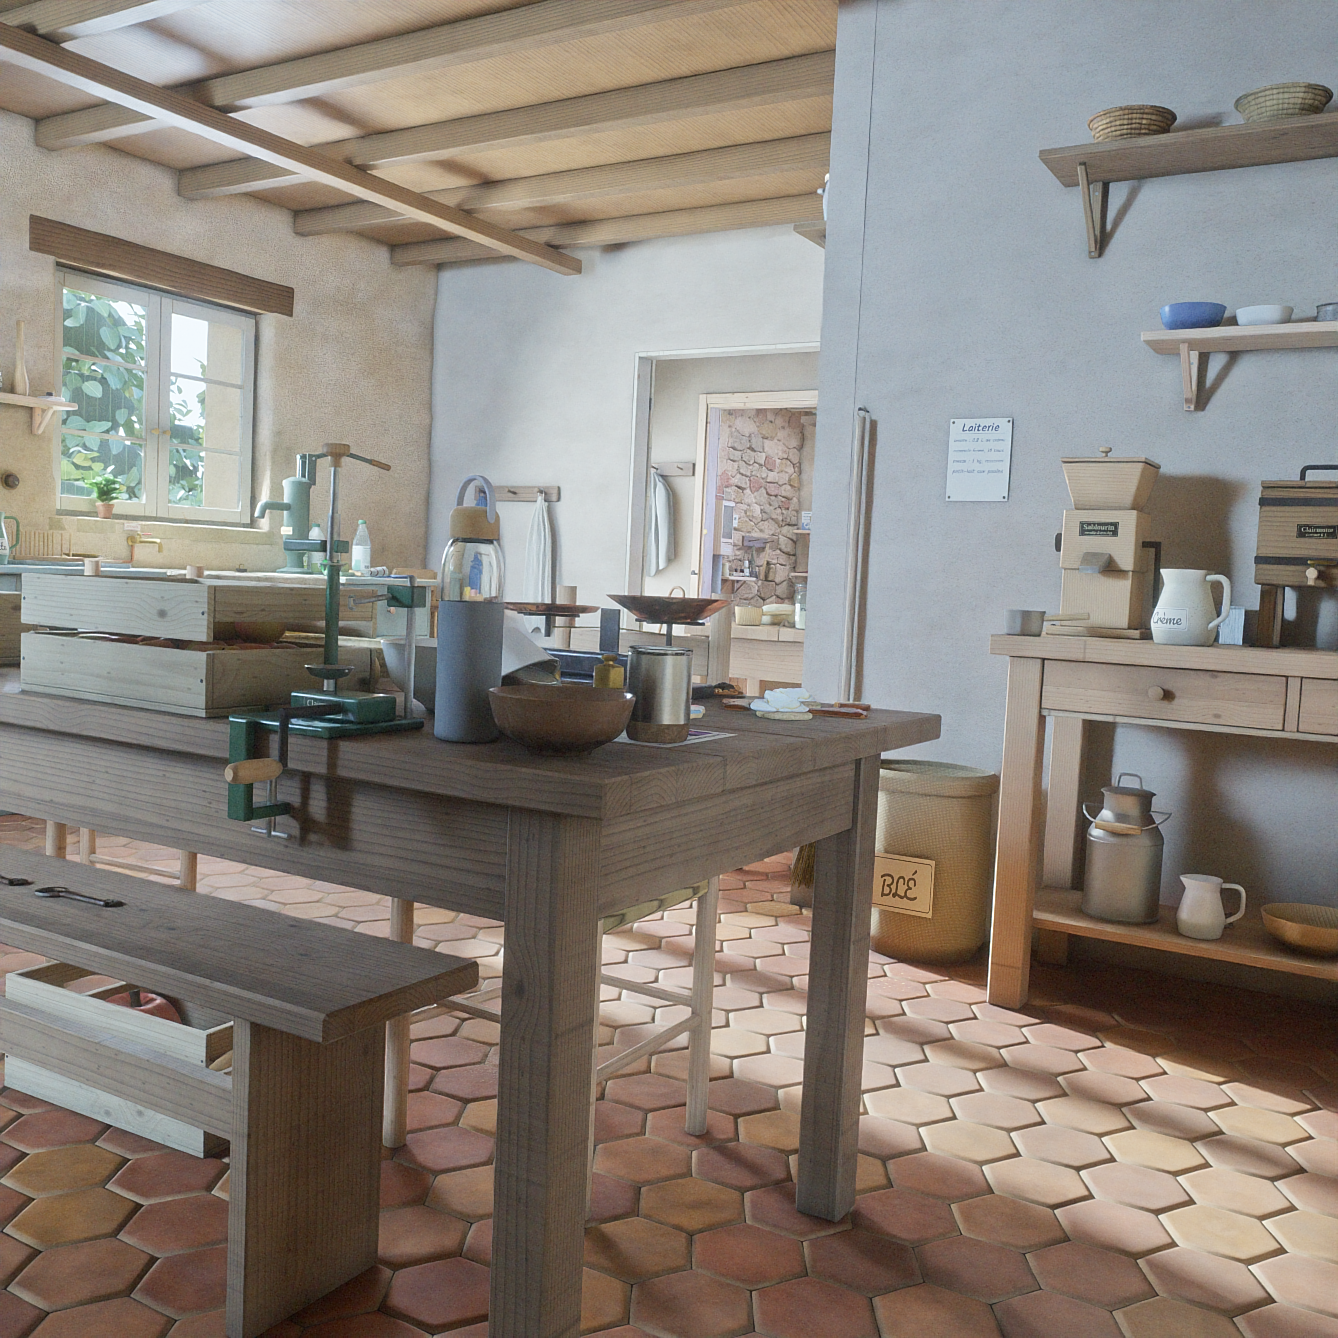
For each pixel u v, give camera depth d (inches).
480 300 270.63
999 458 135.65
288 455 245.30
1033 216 133.22
